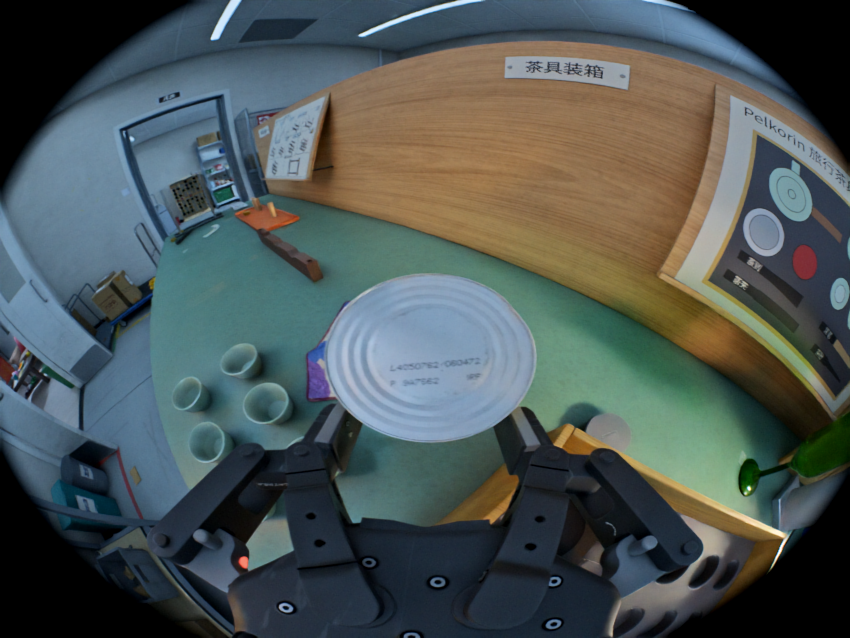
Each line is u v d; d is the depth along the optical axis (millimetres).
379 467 195
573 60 116
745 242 115
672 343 301
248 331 320
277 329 324
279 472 57
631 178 212
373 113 368
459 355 88
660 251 247
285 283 407
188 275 455
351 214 665
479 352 89
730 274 140
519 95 207
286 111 504
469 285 99
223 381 253
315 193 750
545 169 284
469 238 478
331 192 682
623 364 278
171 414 202
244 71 822
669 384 246
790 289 83
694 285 175
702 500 66
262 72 958
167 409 206
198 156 2864
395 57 1581
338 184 629
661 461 169
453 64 202
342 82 323
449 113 292
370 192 568
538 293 387
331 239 536
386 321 93
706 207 134
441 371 86
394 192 517
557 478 54
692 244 162
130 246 1282
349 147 489
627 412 225
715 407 202
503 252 447
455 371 86
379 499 169
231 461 52
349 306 96
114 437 584
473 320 94
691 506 75
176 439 178
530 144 266
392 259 459
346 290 389
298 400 244
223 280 426
